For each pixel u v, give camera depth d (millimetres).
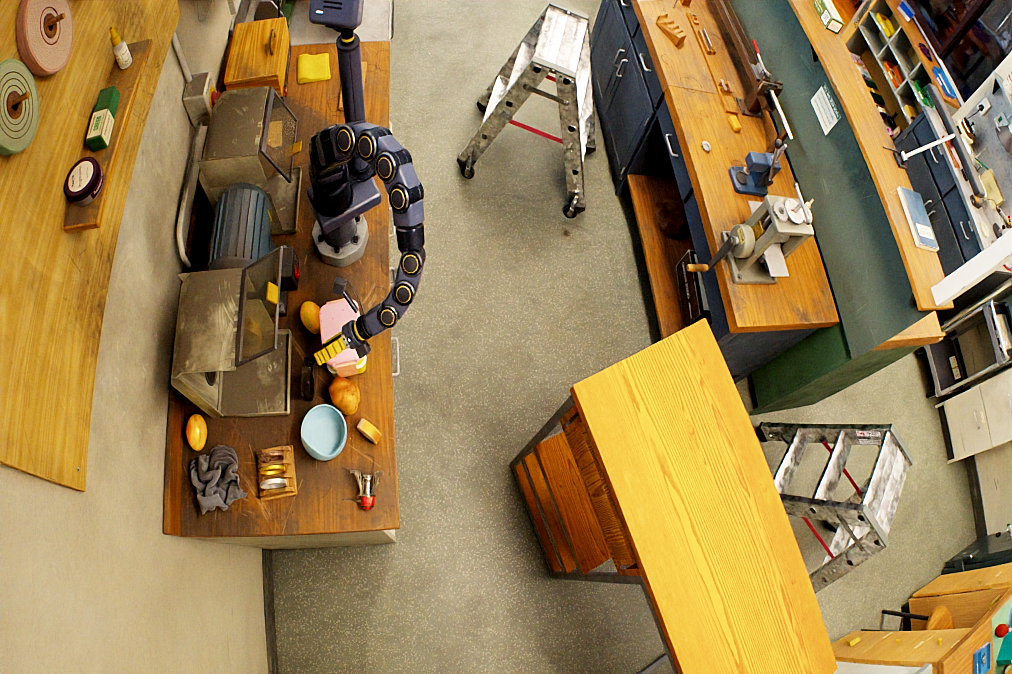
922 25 2773
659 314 2356
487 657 1926
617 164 2672
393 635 1892
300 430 1222
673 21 2118
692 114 1981
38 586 538
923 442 2683
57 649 551
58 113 606
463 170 2579
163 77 1042
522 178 2691
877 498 1621
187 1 1127
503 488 2162
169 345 1139
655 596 1159
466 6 3089
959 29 2420
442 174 2612
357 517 1183
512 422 2261
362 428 1193
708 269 1802
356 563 1957
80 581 660
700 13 2270
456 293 2410
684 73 2065
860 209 1643
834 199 1779
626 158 2555
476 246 2509
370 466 1227
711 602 1175
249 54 1403
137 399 956
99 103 700
